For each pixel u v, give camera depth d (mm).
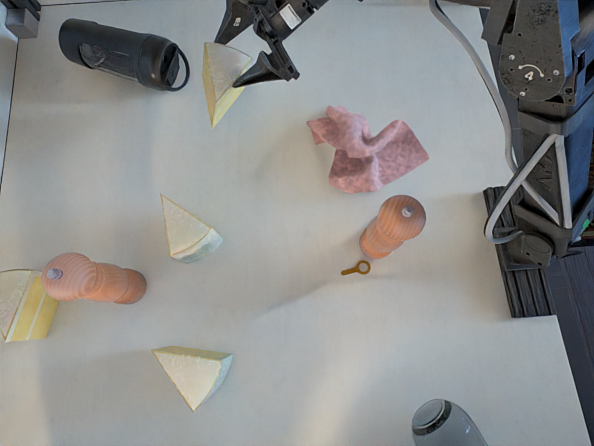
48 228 654
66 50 674
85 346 602
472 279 619
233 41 747
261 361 591
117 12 769
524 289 594
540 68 318
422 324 602
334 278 623
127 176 676
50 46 751
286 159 680
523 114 380
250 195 663
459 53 731
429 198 656
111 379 588
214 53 555
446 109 700
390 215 457
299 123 698
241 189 666
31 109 715
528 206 481
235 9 537
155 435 567
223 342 600
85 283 452
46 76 733
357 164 669
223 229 648
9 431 573
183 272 630
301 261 631
